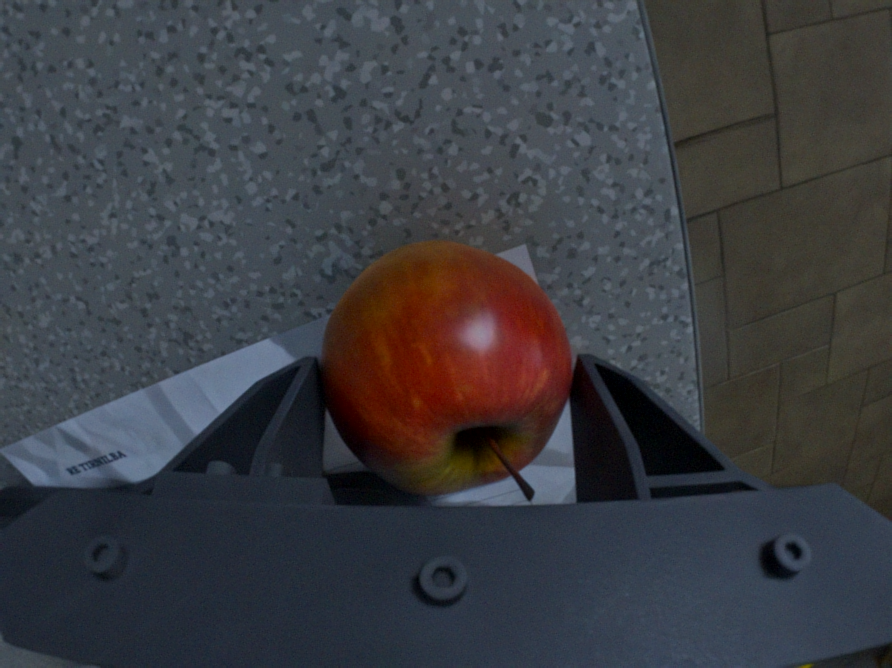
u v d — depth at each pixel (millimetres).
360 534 55
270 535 55
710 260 1154
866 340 1310
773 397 1419
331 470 202
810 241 1126
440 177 139
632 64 122
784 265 1164
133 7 107
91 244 144
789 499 55
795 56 877
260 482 63
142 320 160
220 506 57
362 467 201
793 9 822
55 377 172
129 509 57
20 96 116
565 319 166
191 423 186
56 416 183
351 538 55
